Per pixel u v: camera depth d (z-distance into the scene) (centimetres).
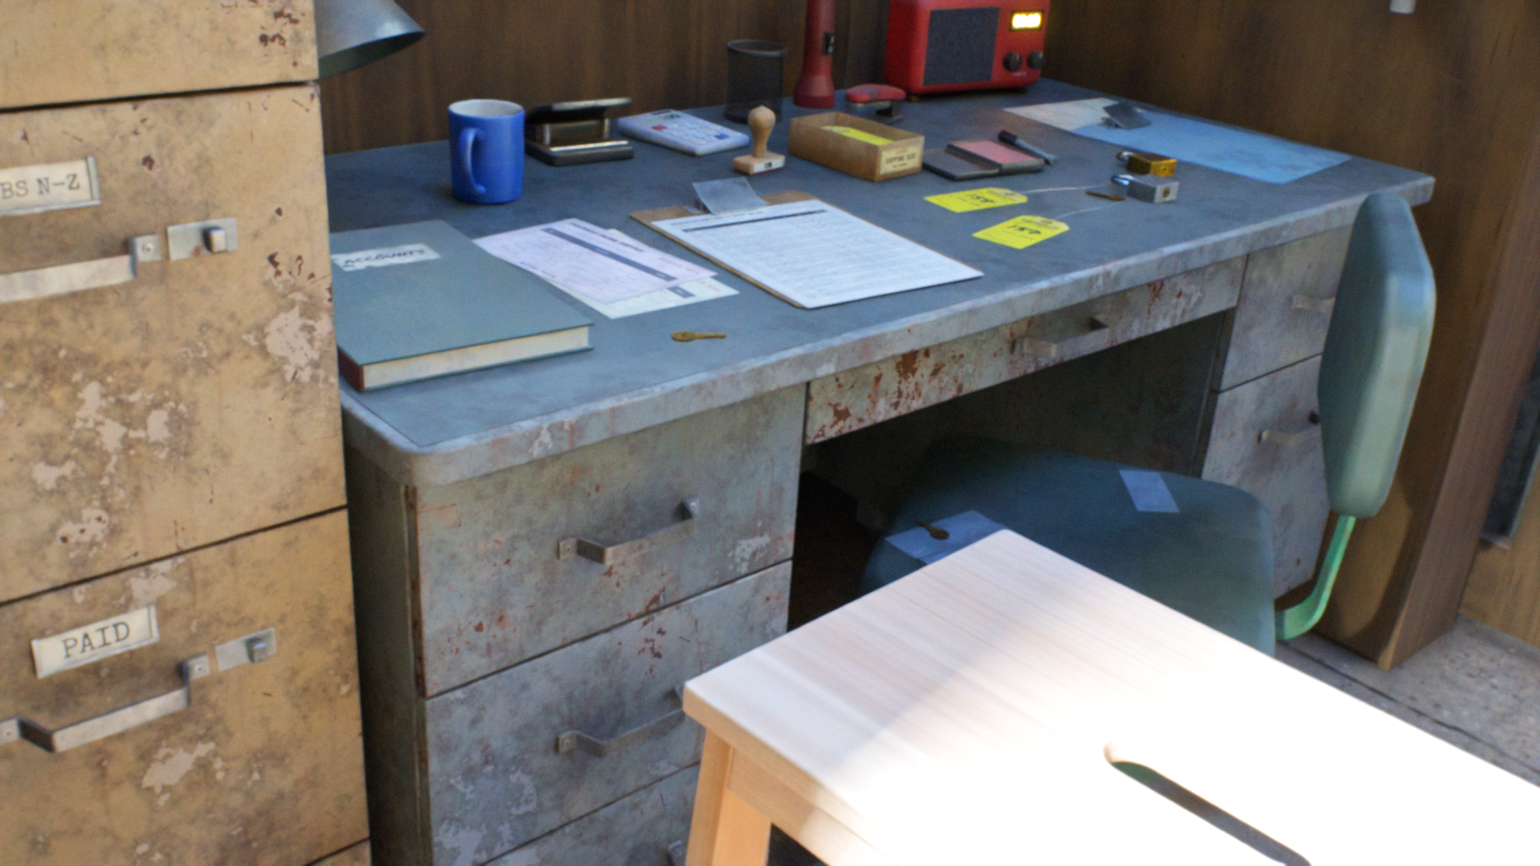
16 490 91.8
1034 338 148.5
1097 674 94.4
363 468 111.8
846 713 88.9
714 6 201.0
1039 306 143.7
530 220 151.7
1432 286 124.4
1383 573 217.7
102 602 98.4
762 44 199.1
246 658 107.3
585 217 153.9
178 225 92.4
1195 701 92.3
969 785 83.3
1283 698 93.2
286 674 110.3
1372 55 200.6
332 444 105.7
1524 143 188.3
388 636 115.9
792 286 137.1
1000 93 225.3
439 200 156.1
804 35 206.1
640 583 125.0
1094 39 234.1
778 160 174.9
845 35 219.1
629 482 119.8
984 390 211.0
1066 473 171.6
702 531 127.8
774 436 129.5
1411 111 198.3
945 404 217.6
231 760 109.9
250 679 108.4
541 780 125.7
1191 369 183.3
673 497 123.8
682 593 128.9
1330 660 223.4
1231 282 173.0
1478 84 190.9
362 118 172.7
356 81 170.6
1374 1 198.6
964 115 209.7
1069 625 99.6
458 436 104.5
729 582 133.3
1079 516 161.9
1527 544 222.8
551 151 171.1
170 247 92.6
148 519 98.4
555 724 124.4
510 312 120.7
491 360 115.9
